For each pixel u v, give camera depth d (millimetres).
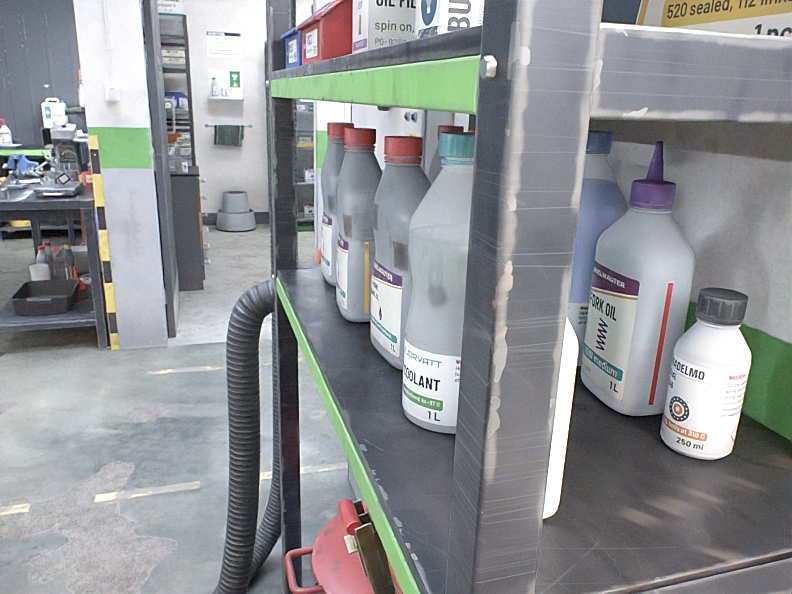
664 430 551
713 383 509
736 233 619
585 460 528
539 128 245
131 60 3282
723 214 634
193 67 6663
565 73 242
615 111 257
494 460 286
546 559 412
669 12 526
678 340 538
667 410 546
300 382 3355
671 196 570
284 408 1144
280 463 1189
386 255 682
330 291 957
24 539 2127
